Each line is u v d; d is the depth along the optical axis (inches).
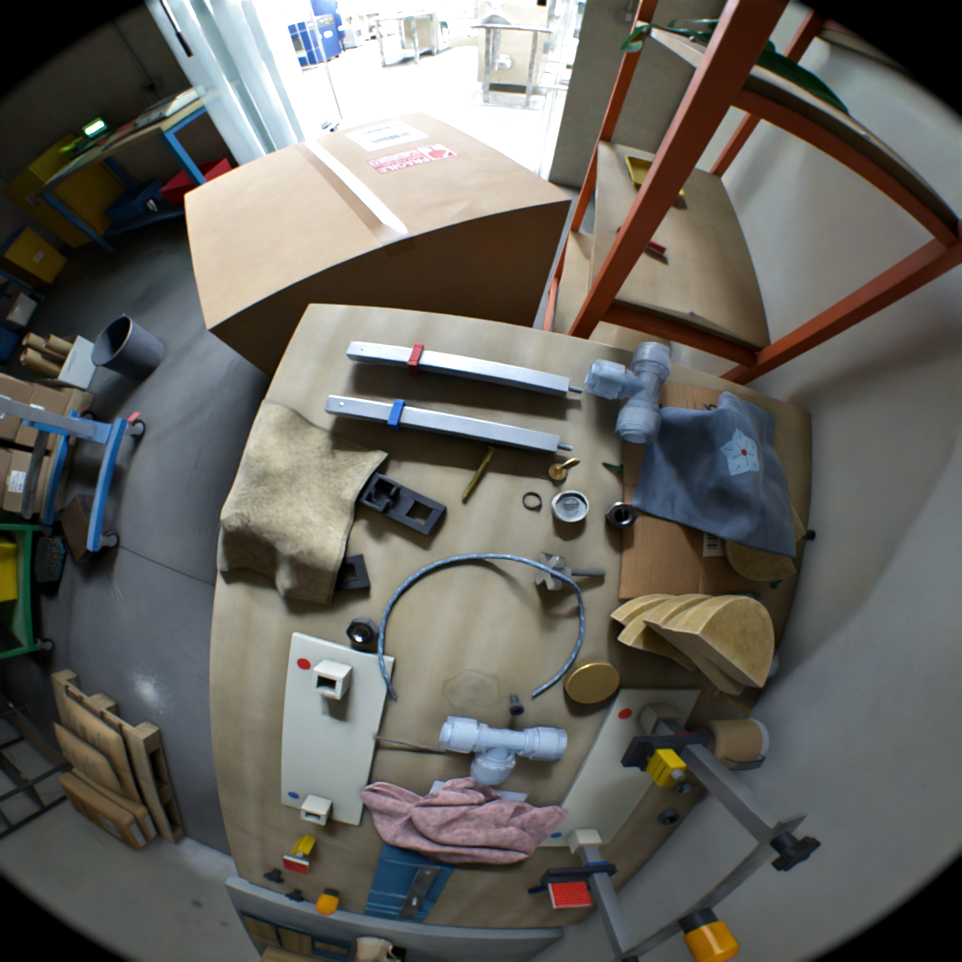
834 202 10.31
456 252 24.84
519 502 15.49
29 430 37.69
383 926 10.98
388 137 23.49
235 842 12.28
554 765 13.81
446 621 14.85
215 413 50.67
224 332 21.52
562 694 14.38
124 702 43.57
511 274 31.06
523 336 16.47
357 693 14.00
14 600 38.03
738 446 13.13
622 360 16.35
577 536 15.31
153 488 49.12
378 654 14.16
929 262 4.83
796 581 14.93
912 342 8.30
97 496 42.22
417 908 11.01
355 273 22.66
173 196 46.03
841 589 11.78
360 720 13.81
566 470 14.42
